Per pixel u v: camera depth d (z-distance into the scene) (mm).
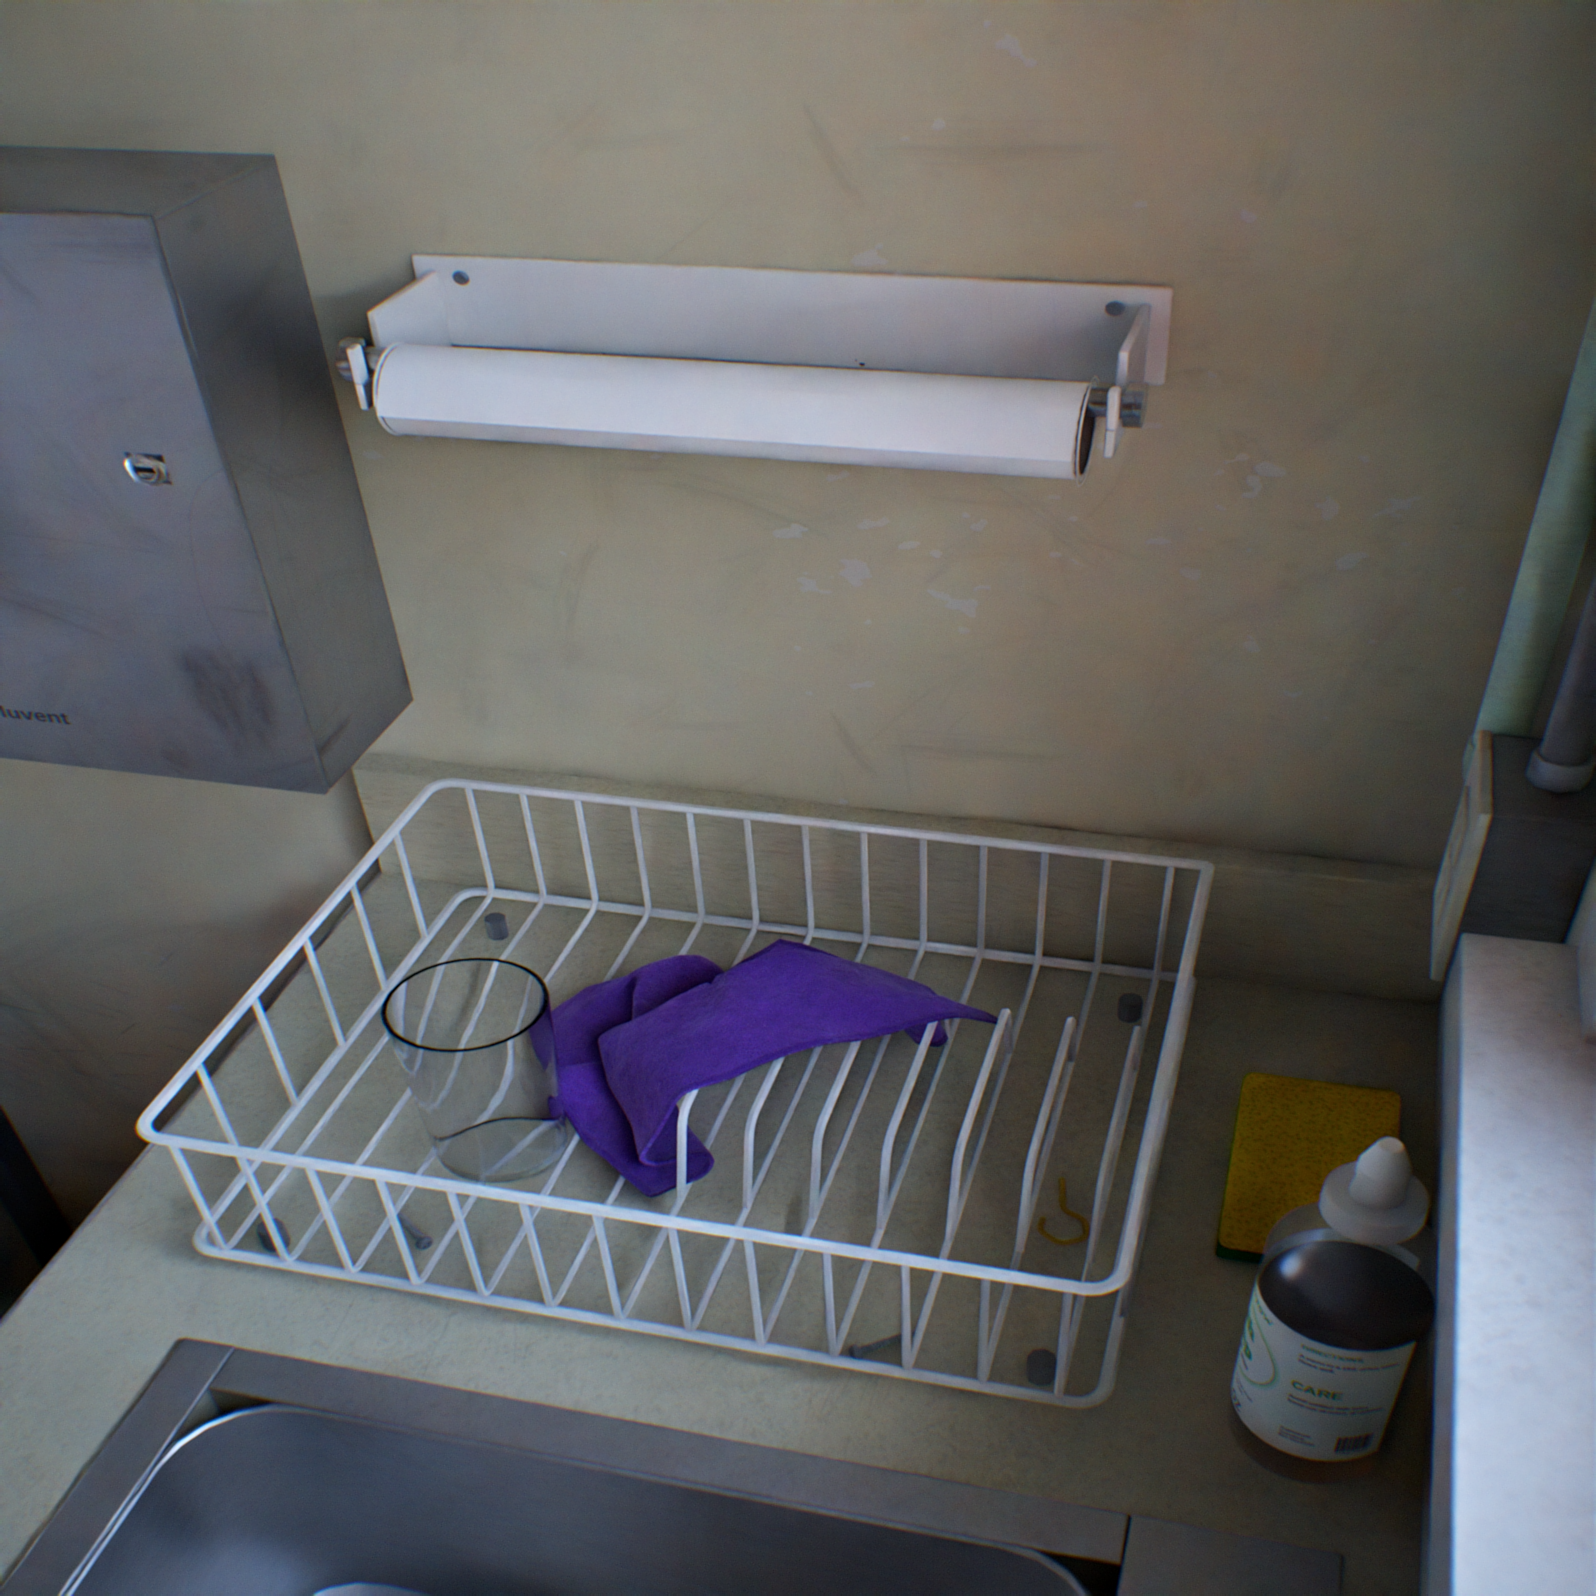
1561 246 715
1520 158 696
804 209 778
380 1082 968
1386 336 757
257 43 783
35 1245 1520
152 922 1251
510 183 801
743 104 752
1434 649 858
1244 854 964
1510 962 661
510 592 967
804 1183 897
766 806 1016
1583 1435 494
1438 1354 546
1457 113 690
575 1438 773
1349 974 990
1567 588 779
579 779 1046
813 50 730
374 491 940
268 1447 809
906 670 941
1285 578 850
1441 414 775
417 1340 824
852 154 756
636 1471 760
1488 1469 486
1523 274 726
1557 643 840
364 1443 797
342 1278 834
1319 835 953
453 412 776
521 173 797
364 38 770
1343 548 831
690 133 766
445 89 778
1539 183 700
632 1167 883
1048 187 746
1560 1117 594
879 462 753
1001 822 1000
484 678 1015
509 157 793
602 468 897
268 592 875
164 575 876
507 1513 807
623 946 1058
